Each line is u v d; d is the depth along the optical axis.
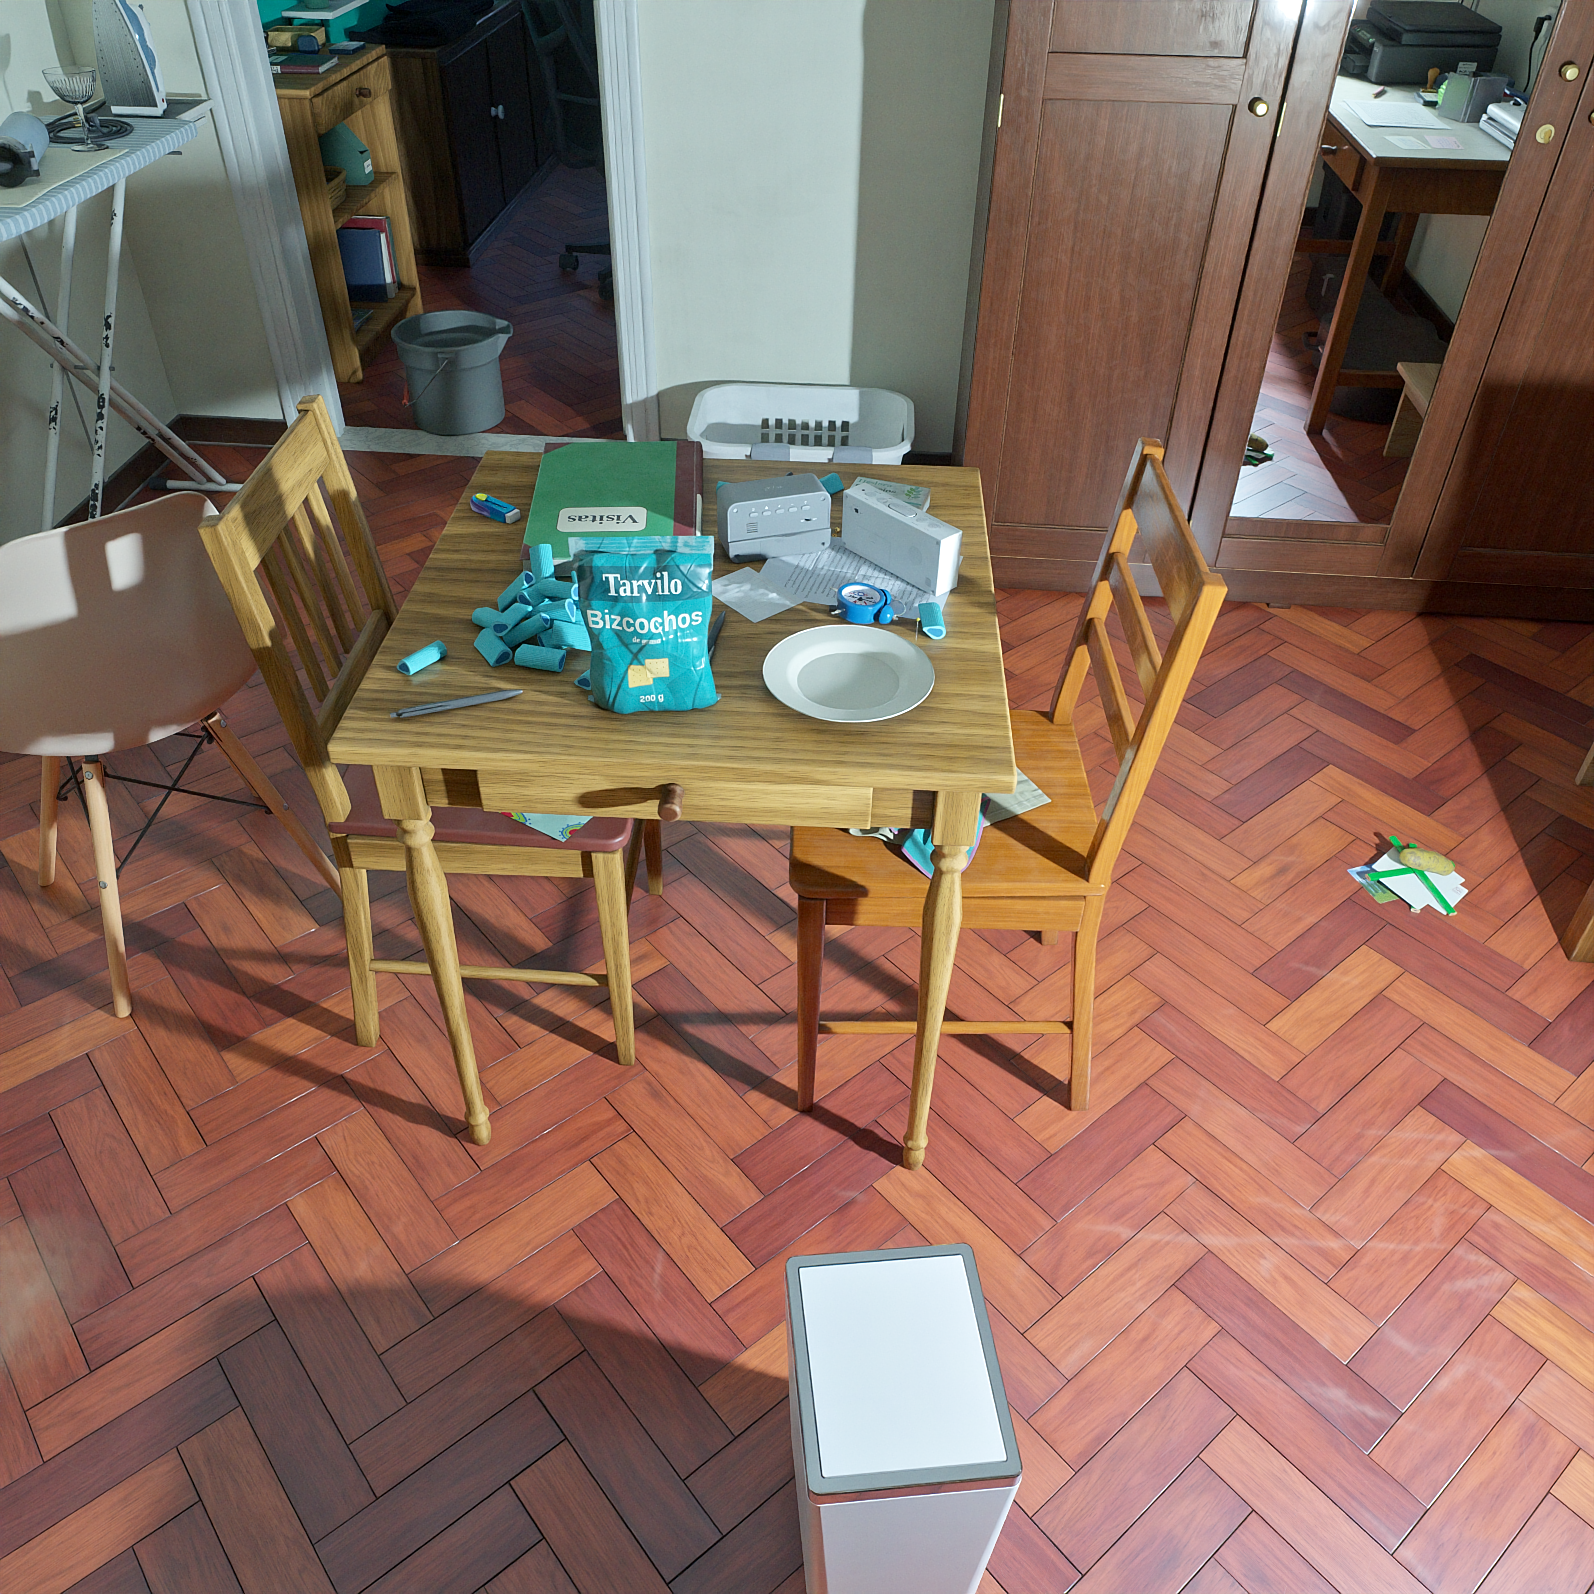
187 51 3.044
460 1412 1.588
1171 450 2.787
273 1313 1.687
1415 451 2.737
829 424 3.458
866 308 3.260
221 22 2.995
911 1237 1.775
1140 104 2.395
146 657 1.784
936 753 1.387
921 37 2.883
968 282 3.153
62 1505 1.503
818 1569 1.285
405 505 3.389
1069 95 2.390
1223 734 2.656
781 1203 1.814
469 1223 1.786
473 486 1.853
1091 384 2.724
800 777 1.374
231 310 3.422
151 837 2.389
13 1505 1.502
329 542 1.763
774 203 3.127
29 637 1.675
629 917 2.241
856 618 1.569
